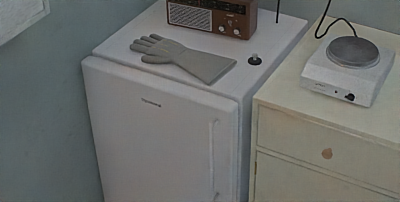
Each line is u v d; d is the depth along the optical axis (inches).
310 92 68.35
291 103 66.80
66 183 82.37
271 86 69.45
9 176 71.18
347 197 68.66
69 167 81.96
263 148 71.44
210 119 69.28
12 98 67.90
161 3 87.20
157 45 75.78
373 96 64.48
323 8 82.88
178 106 70.86
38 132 73.88
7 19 56.03
